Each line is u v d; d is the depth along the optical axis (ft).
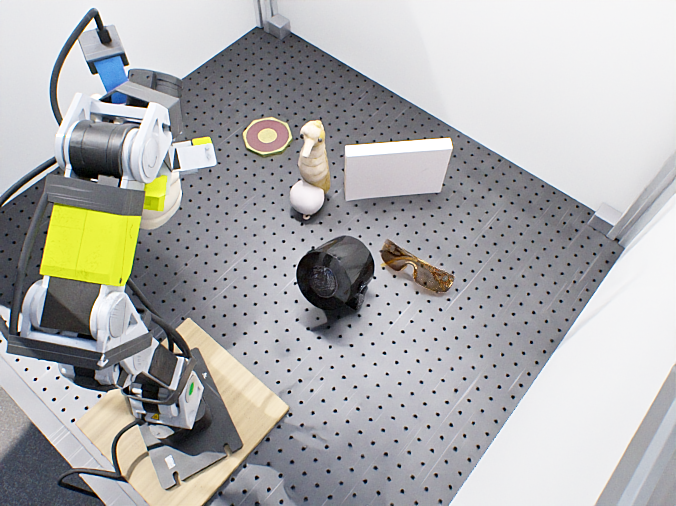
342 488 2.672
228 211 3.478
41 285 1.621
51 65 3.195
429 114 3.901
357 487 2.674
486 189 3.574
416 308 3.150
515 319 3.119
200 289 3.204
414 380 2.940
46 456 5.019
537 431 1.749
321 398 2.890
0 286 3.207
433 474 2.705
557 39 2.871
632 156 3.044
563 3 2.720
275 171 3.640
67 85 3.353
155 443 2.706
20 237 3.375
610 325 1.854
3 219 3.440
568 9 2.724
